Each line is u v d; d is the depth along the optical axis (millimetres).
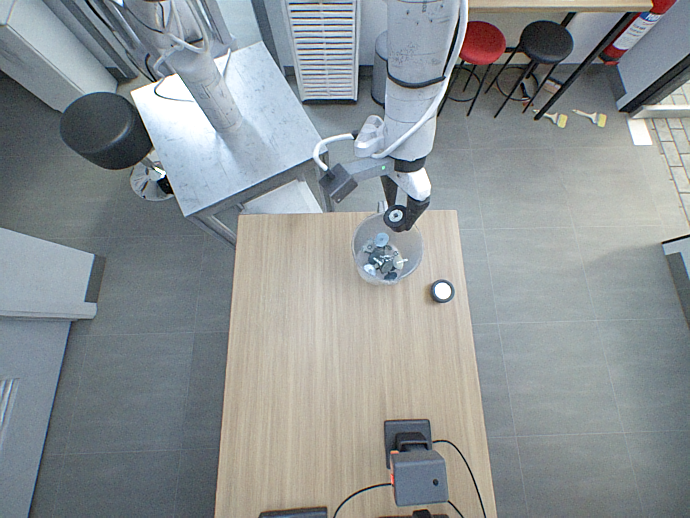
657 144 1936
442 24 260
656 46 1753
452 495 611
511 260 1706
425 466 472
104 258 1657
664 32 1708
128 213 1746
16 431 1294
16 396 1295
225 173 766
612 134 1950
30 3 1446
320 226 765
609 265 1708
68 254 1448
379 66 1716
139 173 1787
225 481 611
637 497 1402
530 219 1777
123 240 1701
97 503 1361
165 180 1769
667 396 1524
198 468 1405
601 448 1455
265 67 860
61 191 1776
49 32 1537
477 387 668
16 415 1296
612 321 1622
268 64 863
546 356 1567
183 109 816
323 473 618
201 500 1371
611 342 1592
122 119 1338
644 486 1415
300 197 1517
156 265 1665
